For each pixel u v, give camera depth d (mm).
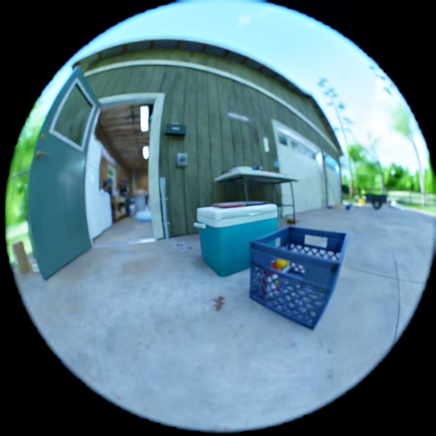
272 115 2451
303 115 3238
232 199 2066
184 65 1347
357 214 2199
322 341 206
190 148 1691
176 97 1472
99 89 787
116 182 5249
